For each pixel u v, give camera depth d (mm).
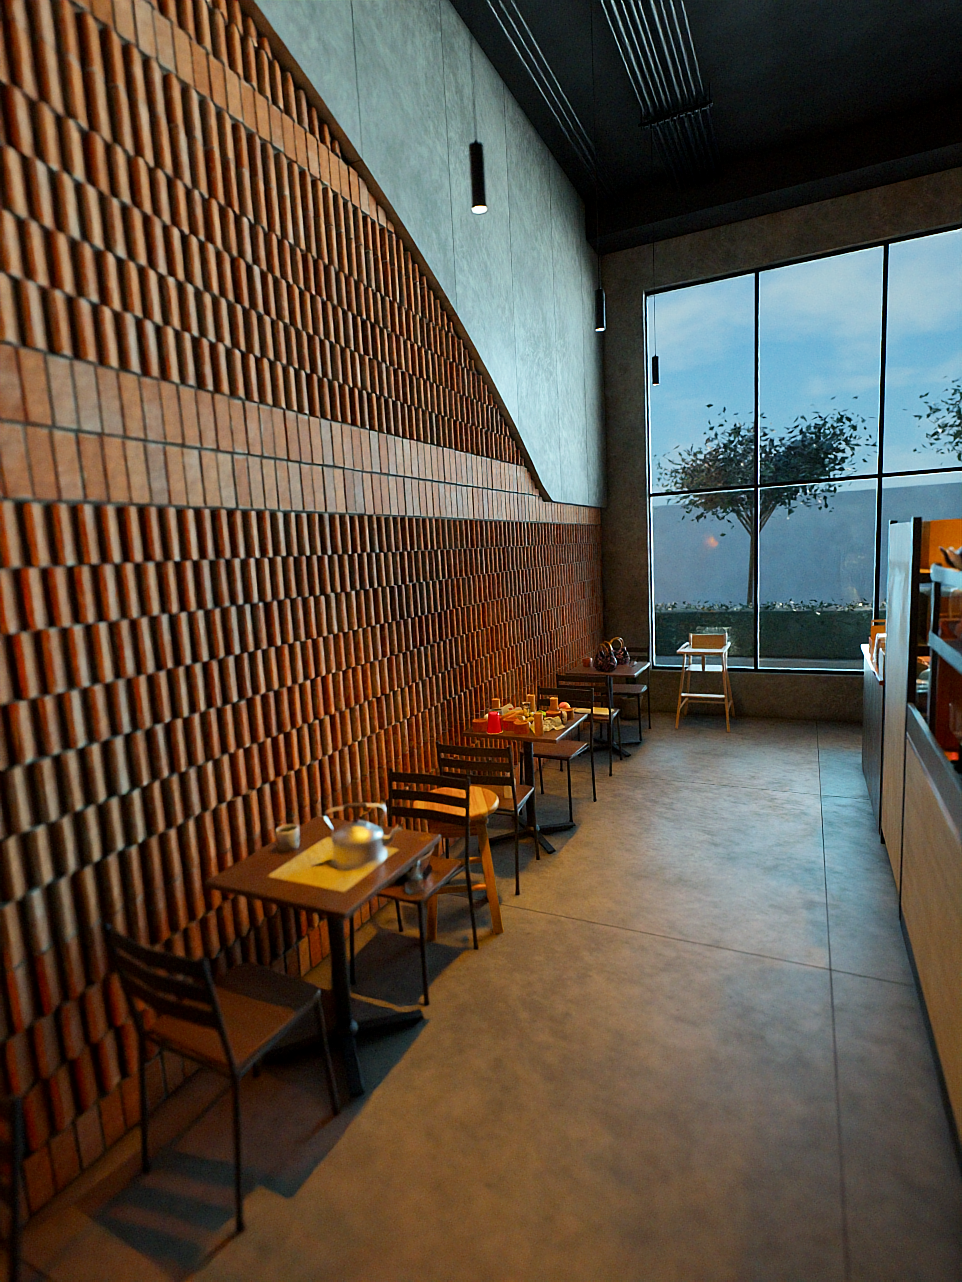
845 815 4290
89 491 2021
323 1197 1911
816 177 5450
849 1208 1799
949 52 4522
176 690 2310
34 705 1907
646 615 7075
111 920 2100
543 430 5332
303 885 2224
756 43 4343
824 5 4060
